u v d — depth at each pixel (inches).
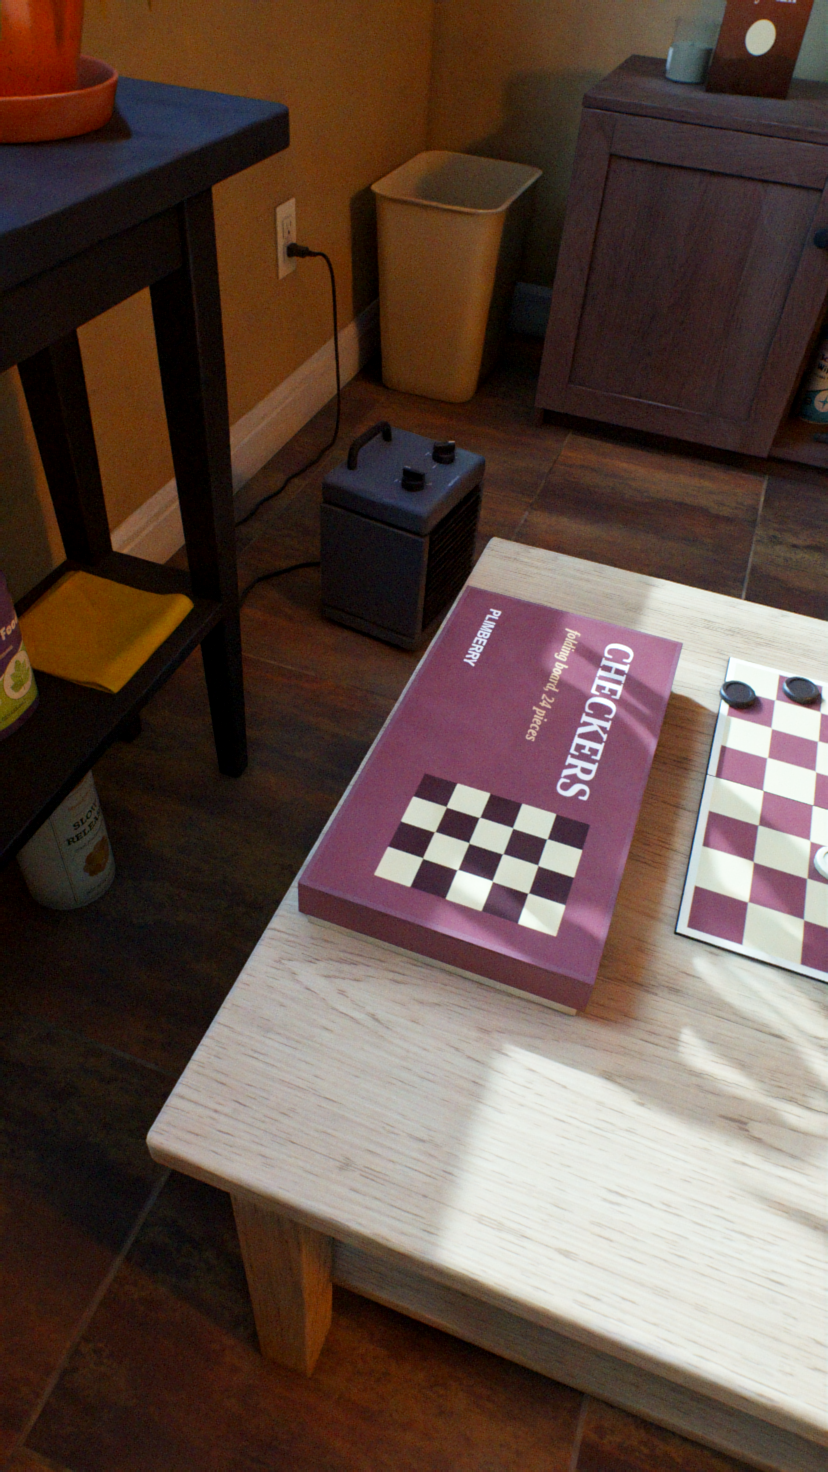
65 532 39.79
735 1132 17.57
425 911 18.80
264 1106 17.32
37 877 39.59
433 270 71.12
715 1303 15.51
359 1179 16.52
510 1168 16.83
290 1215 16.61
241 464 65.89
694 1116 17.73
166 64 46.99
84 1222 32.36
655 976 19.83
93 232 22.15
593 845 20.30
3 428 43.57
